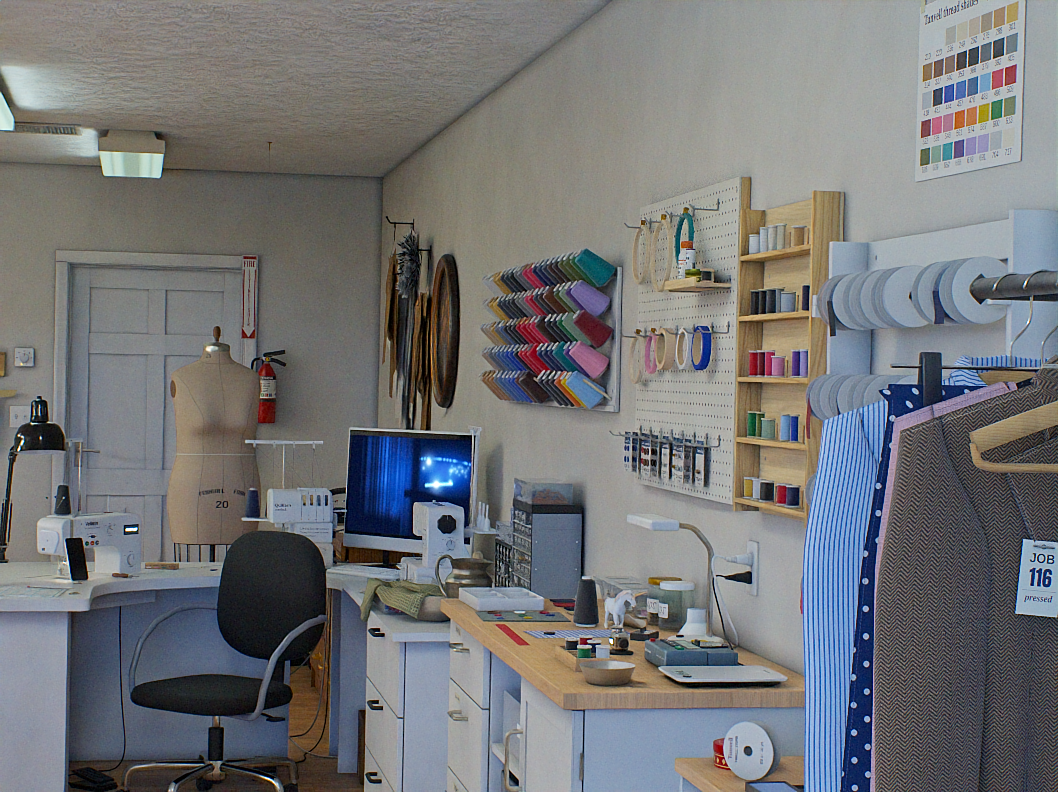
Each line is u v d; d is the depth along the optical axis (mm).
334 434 11040
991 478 2007
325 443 11031
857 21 3747
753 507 4256
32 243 10715
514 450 7063
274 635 6896
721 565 4548
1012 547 2011
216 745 6725
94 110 8428
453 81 7365
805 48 4039
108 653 7512
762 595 4248
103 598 6996
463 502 7288
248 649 6967
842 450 2238
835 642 2241
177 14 6088
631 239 5439
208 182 10887
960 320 2996
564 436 6242
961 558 1993
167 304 10946
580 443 6016
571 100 6234
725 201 4474
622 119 5567
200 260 10871
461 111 8205
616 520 5548
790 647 4060
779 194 4186
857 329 3457
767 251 4061
